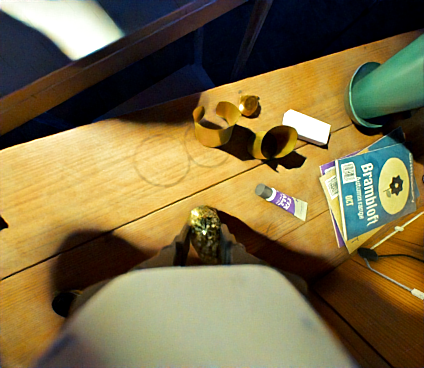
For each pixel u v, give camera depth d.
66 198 0.161
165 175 0.186
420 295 0.186
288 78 0.222
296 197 0.240
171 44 0.945
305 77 0.230
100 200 0.170
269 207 0.228
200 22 0.295
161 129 0.182
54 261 0.162
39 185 0.155
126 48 0.246
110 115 0.676
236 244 0.103
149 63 0.920
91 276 0.172
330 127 0.248
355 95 0.241
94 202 0.168
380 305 0.197
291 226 0.241
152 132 0.179
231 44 1.045
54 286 0.164
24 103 0.219
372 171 0.247
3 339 0.155
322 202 0.254
